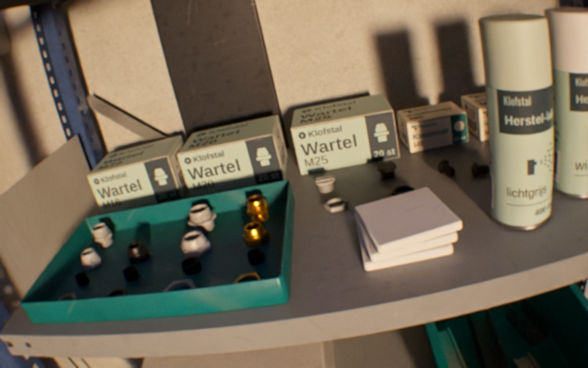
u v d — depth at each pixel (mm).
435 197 437
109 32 704
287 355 620
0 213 468
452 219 394
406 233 390
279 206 546
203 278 432
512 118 352
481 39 353
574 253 340
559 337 667
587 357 556
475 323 792
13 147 792
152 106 763
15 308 456
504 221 402
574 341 607
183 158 608
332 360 749
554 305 693
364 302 358
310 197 558
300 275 412
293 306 372
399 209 432
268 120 660
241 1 686
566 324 641
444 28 705
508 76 338
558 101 392
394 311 355
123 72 736
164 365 636
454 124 604
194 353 378
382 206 444
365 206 452
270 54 727
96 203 731
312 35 714
